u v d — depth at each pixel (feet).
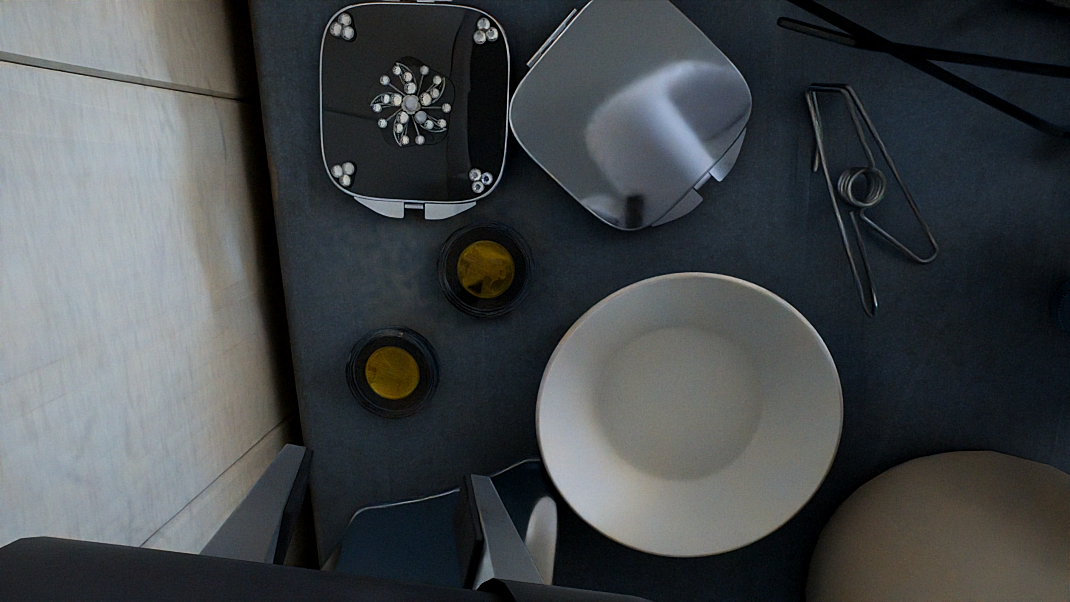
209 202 0.803
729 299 0.772
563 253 0.842
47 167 0.562
